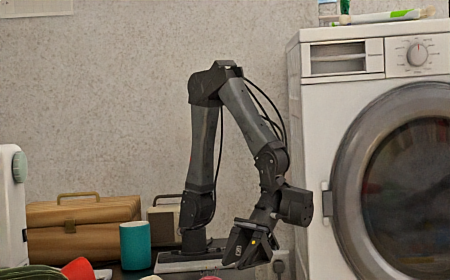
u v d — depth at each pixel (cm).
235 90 183.5
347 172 182.1
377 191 237.4
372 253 183.3
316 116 185.7
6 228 173.4
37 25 248.3
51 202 221.2
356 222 182.7
